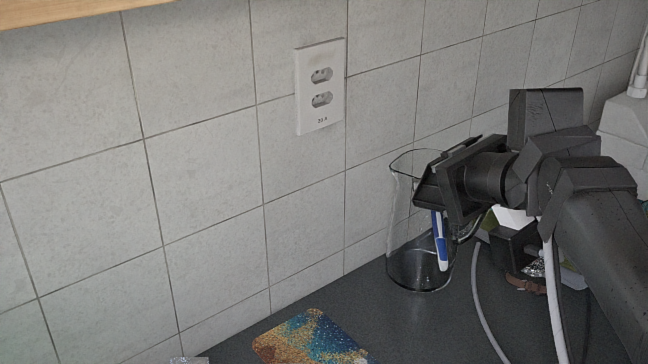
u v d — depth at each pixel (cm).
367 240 100.2
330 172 87.4
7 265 61.5
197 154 70.9
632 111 118.5
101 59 59.0
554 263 51.1
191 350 83.8
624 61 135.9
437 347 85.0
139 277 72.8
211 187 74.3
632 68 140.2
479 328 88.2
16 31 53.2
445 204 66.1
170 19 61.9
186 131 68.7
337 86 80.1
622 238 42.9
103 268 69.0
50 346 68.7
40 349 68.0
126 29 59.4
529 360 82.8
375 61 84.0
